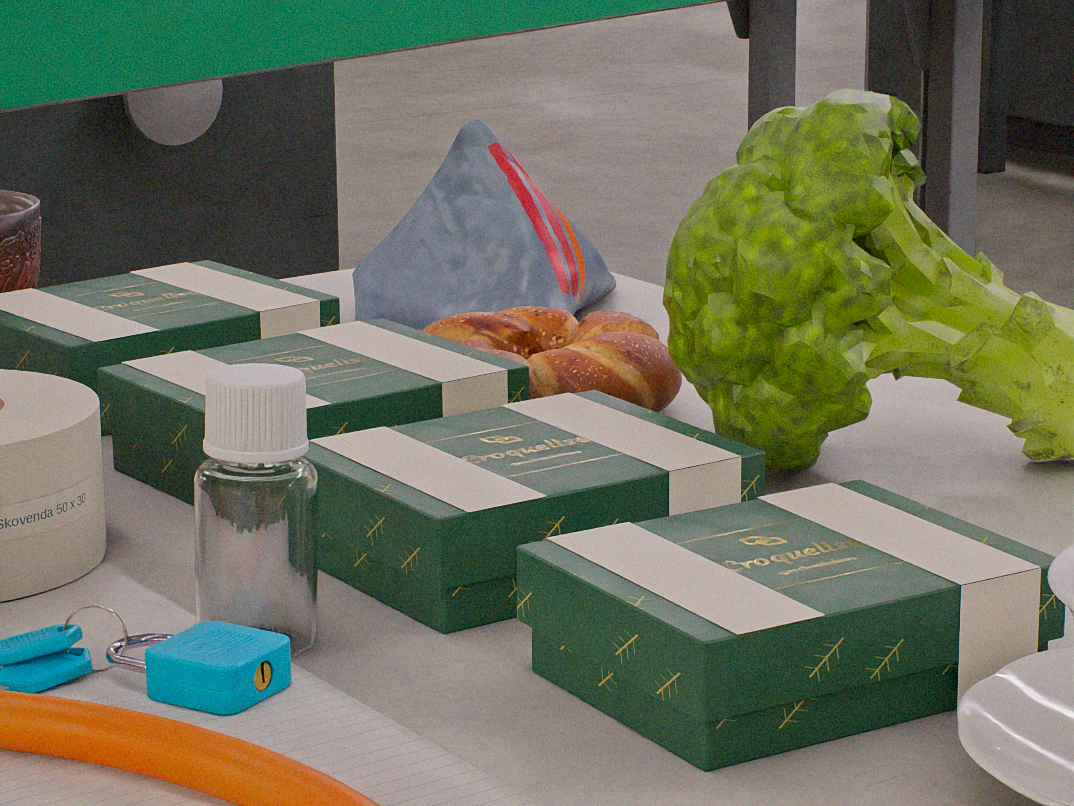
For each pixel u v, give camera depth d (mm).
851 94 1006
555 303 1226
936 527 845
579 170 6004
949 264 1023
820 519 853
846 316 980
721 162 6087
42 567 912
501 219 1251
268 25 2100
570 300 1236
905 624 785
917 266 1020
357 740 787
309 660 851
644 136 6425
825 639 771
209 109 3867
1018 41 6088
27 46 1990
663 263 5074
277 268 4063
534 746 782
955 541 831
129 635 874
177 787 755
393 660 851
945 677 802
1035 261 5067
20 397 949
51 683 825
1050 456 1045
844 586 793
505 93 7079
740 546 829
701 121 6628
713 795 748
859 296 976
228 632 831
